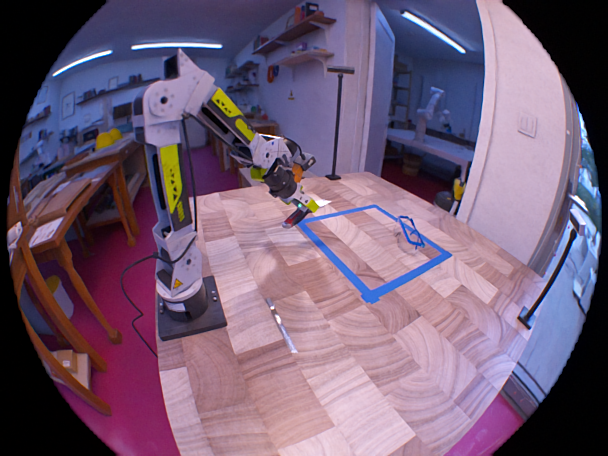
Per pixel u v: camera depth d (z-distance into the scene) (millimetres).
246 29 2487
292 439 231
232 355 354
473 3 788
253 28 2445
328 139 1820
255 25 2323
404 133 3333
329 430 245
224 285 504
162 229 359
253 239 670
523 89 471
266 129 2644
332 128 1733
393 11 1706
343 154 1745
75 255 1477
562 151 392
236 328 406
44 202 790
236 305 456
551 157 456
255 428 243
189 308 378
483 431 487
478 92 2803
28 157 1624
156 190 330
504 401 593
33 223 562
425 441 202
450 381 293
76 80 2639
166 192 295
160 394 741
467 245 670
